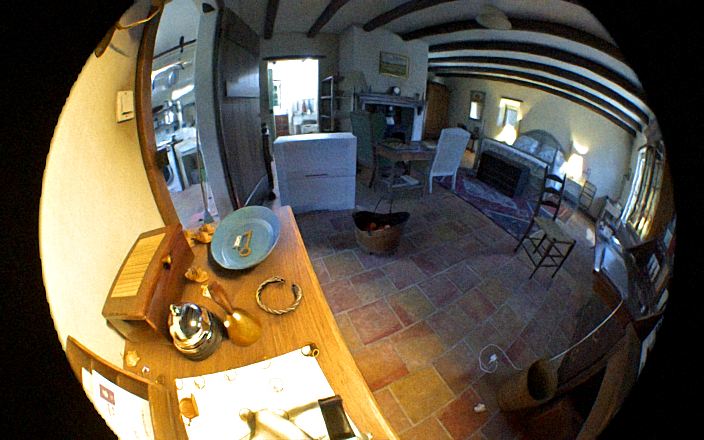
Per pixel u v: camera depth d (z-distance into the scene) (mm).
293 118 5333
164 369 131
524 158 2721
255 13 1319
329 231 1807
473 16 1195
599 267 365
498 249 1650
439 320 1083
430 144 5964
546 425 245
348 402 161
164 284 197
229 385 153
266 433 102
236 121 1314
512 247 1674
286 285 296
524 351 796
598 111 1300
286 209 490
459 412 595
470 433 476
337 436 88
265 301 267
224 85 976
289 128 5793
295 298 277
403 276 1390
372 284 1326
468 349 897
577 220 2378
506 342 884
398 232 1372
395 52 2709
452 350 907
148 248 211
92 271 98
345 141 1720
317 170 1824
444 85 5412
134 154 254
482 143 3548
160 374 120
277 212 477
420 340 979
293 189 1884
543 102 2926
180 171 2504
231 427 107
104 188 149
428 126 6080
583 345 450
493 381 696
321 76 3141
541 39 857
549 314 971
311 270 330
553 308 1005
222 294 173
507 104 4274
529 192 3195
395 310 1155
